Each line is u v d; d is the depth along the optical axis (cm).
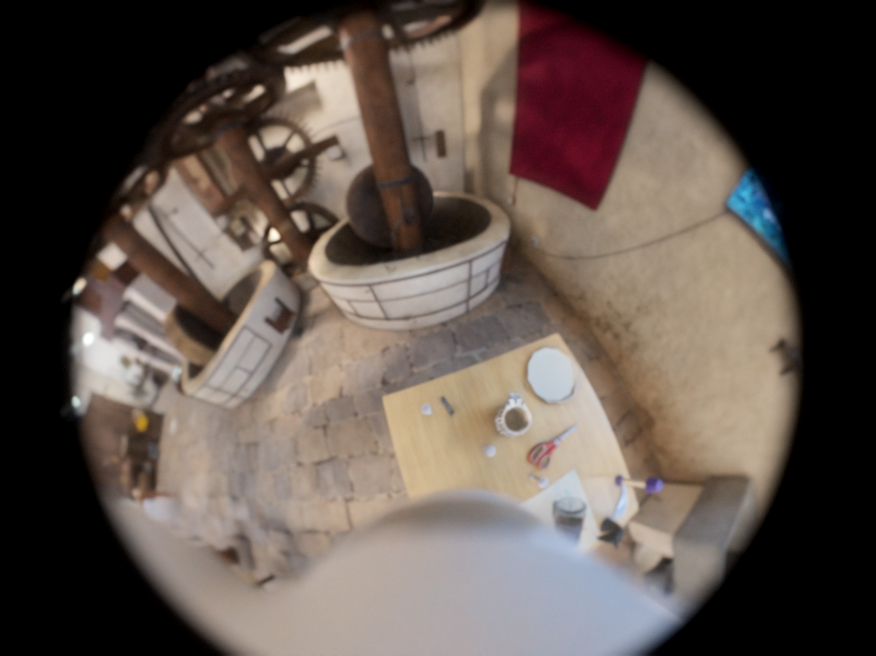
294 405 132.1
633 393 97.0
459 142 159.2
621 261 79.4
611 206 65.2
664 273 51.5
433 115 116.9
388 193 116.3
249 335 122.0
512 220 176.4
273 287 147.5
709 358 32.8
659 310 62.9
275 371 152.1
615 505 28.6
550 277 162.6
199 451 107.2
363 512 90.4
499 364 56.2
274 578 49.7
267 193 92.3
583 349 128.3
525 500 36.5
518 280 171.7
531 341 137.6
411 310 134.2
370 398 129.5
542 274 172.9
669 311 55.7
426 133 140.3
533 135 74.5
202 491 80.6
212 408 138.2
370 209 142.8
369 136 70.5
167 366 143.3
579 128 42.1
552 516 32.6
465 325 150.9
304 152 92.0
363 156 148.7
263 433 120.4
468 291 131.5
